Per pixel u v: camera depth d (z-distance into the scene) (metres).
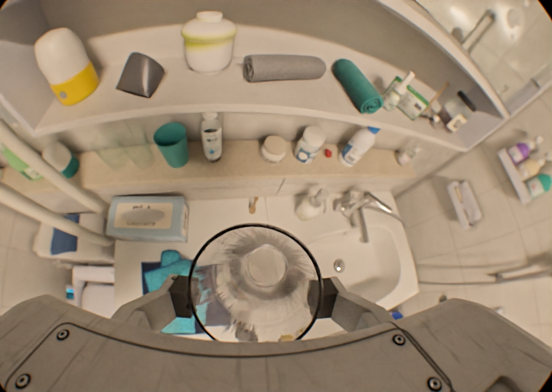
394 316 1.132
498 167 0.515
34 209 0.177
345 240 0.759
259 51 0.274
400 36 0.237
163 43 0.218
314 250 0.719
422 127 0.329
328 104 0.259
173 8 0.171
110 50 0.190
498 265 0.496
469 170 0.685
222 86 0.227
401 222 0.709
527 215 0.373
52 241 0.392
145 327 0.052
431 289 0.902
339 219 0.651
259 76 0.220
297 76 0.248
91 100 0.175
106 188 0.401
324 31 0.244
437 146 0.657
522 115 0.348
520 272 0.374
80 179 0.349
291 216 0.616
